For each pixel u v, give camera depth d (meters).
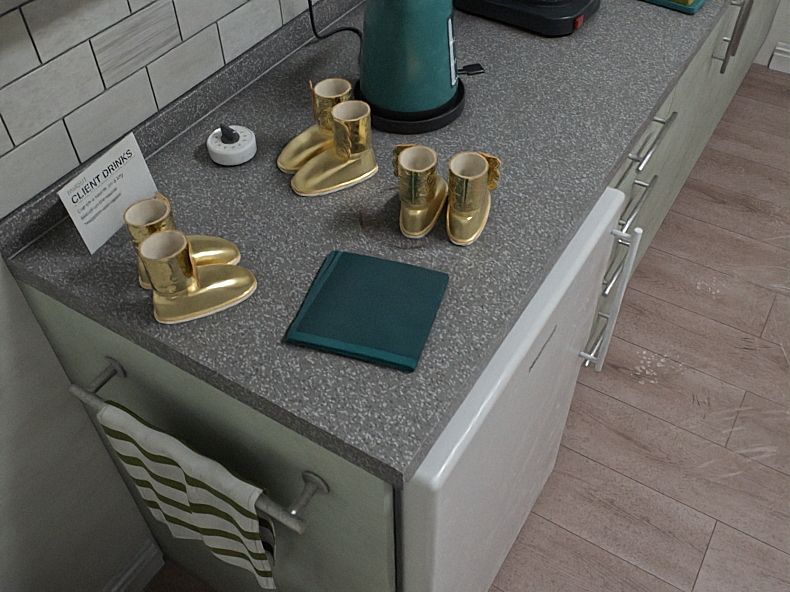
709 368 1.991
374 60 1.125
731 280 2.209
